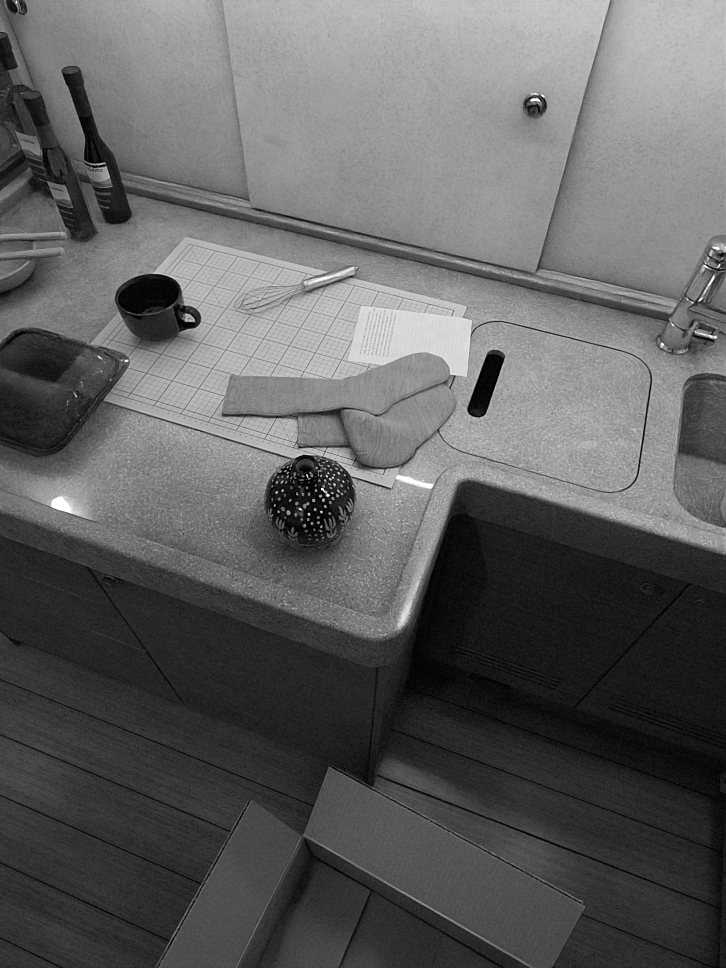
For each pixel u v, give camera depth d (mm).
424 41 1015
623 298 1231
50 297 1226
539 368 1149
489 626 1360
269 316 1206
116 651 1414
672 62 946
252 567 907
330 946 1381
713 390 1169
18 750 1624
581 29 934
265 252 1322
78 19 1202
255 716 1444
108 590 1084
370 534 943
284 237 1353
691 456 1298
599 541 981
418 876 1187
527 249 1229
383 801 1185
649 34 929
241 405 1066
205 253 1310
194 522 948
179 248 1318
